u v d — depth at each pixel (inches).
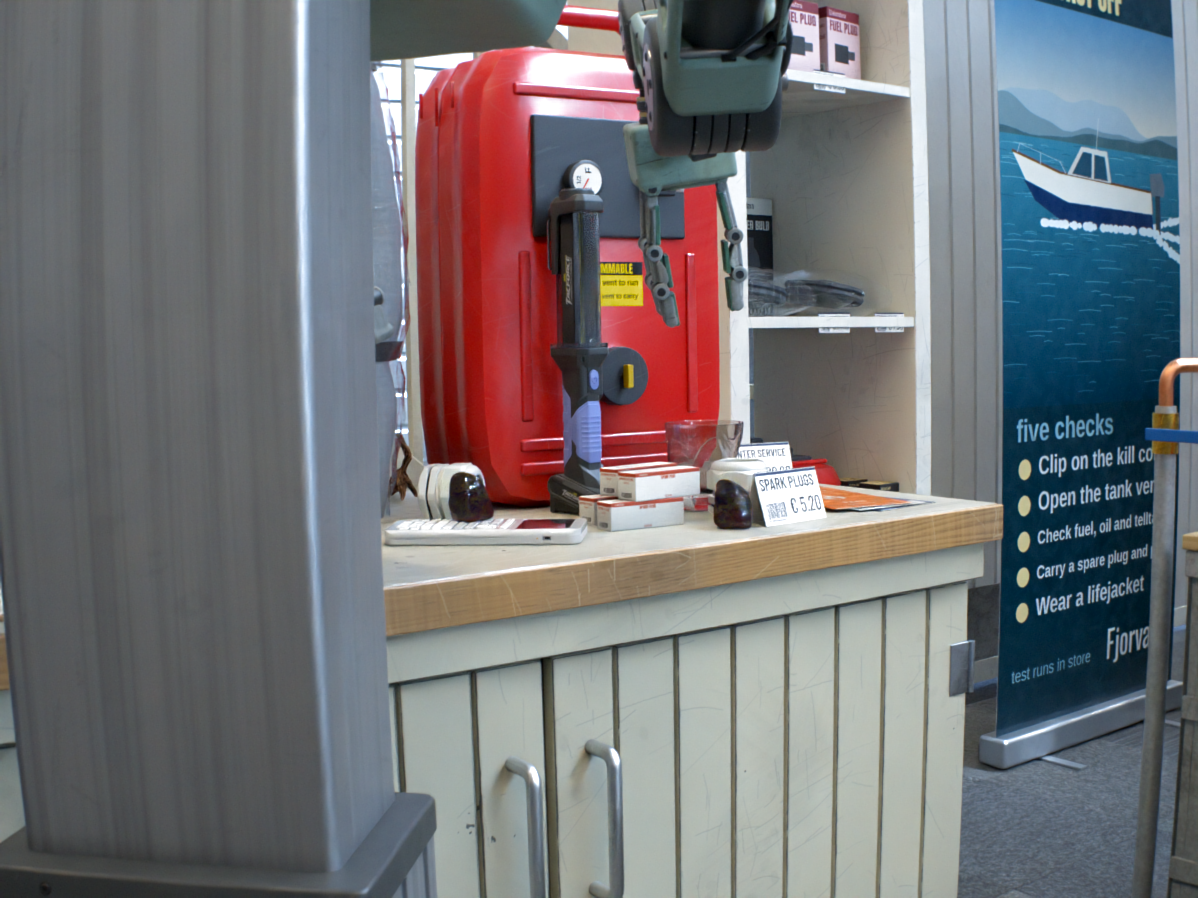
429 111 62.82
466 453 61.95
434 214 62.63
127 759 20.07
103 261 19.23
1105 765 136.62
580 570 47.96
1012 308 133.23
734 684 54.42
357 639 21.28
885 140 87.12
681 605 51.49
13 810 38.38
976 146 159.99
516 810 48.80
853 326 83.56
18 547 19.86
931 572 59.44
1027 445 136.12
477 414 60.49
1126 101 142.70
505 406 60.34
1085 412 141.52
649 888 52.65
